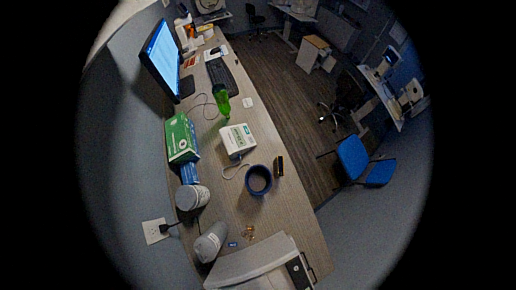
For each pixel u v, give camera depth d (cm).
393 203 39.0
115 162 19.1
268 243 37.9
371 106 124.8
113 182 16.6
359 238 42.2
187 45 83.8
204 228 44.7
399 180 47.7
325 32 271.2
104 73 15.8
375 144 155.0
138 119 34.2
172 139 46.7
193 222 45.3
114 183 16.8
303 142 155.8
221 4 154.2
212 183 52.3
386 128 168.7
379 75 92.0
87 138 10.1
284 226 45.6
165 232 28.4
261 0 194.9
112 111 20.5
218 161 56.1
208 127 62.6
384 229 31.4
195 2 136.4
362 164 98.6
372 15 124.7
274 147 58.8
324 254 39.1
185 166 49.3
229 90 69.1
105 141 16.6
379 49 161.4
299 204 49.0
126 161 23.8
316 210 117.6
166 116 56.5
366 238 37.9
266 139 60.3
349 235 51.0
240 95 70.4
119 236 11.8
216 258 39.7
